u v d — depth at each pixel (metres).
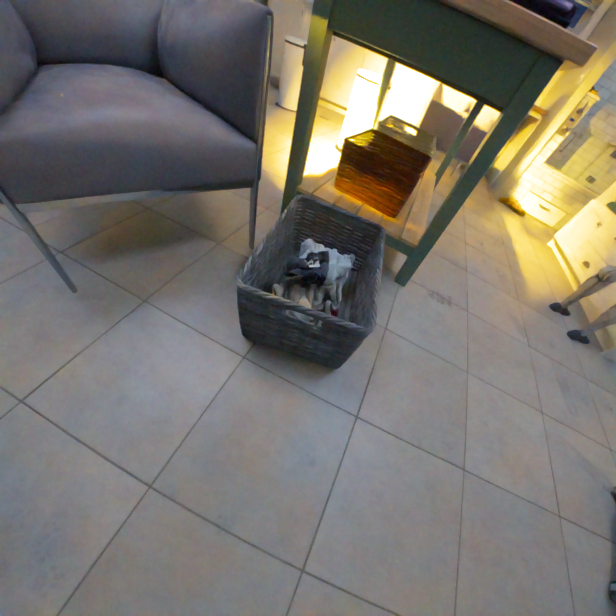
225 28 0.545
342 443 0.698
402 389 0.860
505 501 0.718
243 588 0.463
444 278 1.365
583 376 1.228
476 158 0.742
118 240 0.892
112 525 0.461
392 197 1.055
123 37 0.664
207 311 0.824
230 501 0.546
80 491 0.475
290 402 0.727
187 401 0.646
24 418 0.513
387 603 0.507
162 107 0.587
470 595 0.552
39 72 0.556
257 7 0.504
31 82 0.514
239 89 0.617
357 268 1.185
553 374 1.159
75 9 0.579
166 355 0.700
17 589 0.372
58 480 0.473
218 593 0.448
